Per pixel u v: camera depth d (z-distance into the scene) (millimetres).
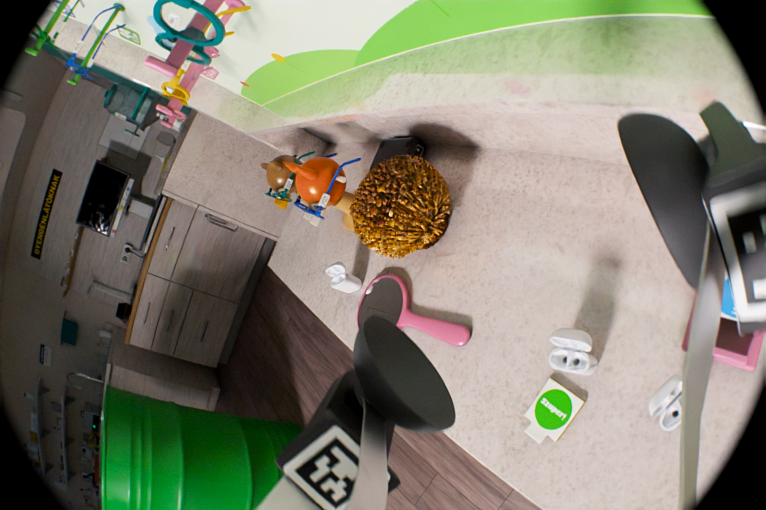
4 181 1344
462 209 526
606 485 242
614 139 309
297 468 72
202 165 1364
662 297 272
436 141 604
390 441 95
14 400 1767
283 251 962
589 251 355
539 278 395
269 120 705
